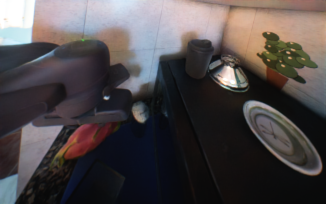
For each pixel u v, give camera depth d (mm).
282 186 125
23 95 125
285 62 297
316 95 240
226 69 293
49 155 243
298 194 120
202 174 128
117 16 346
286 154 149
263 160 145
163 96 258
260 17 379
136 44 380
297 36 284
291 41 293
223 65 305
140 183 218
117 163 241
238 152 150
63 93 154
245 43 415
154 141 268
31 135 306
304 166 136
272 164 142
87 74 169
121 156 252
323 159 153
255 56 374
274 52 324
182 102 222
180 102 218
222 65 307
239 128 181
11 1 1053
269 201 114
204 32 485
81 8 309
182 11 429
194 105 214
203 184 121
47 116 207
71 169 227
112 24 344
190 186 120
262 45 359
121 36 358
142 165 242
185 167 133
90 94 185
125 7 351
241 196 115
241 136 170
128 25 362
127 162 244
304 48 269
